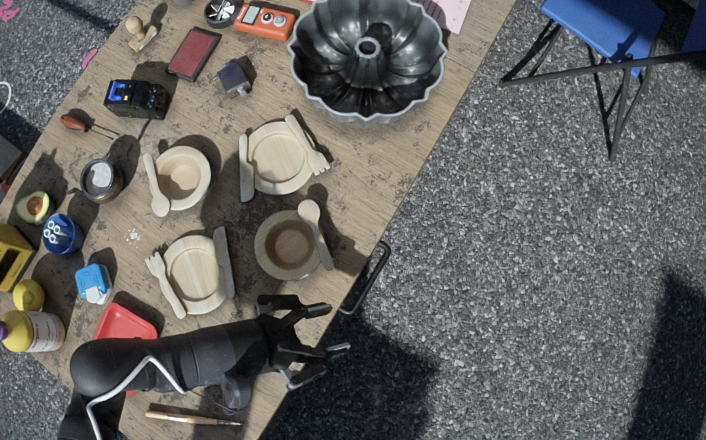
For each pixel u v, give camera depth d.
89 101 0.896
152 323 0.803
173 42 0.920
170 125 0.881
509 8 0.932
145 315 0.806
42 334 0.716
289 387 0.617
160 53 0.915
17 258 0.778
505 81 1.680
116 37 0.928
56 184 0.859
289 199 0.848
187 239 0.822
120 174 0.820
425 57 0.877
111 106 0.831
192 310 0.796
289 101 0.887
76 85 0.905
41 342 0.715
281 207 0.845
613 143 1.554
